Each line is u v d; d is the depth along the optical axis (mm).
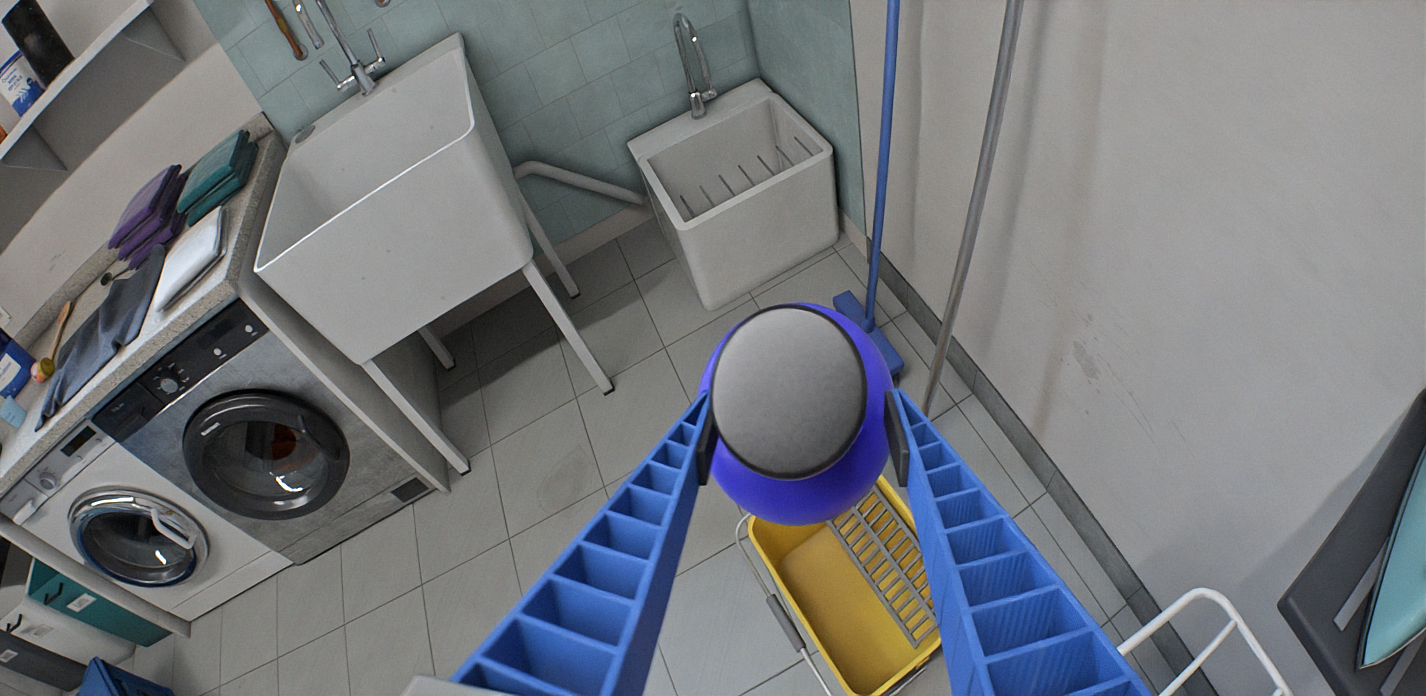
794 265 1847
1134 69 631
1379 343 417
